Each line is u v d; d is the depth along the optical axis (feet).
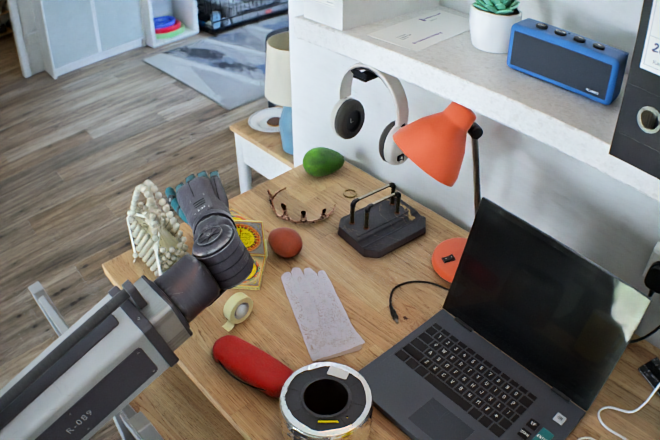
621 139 1.880
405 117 3.274
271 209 4.180
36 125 10.505
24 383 1.917
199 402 3.898
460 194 3.972
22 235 7.690
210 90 11.367
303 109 4.973
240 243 2.475
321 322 3.290
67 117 10.719
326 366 2.657
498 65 2.588
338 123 3.559
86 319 2.206
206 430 3.706
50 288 6.824
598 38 2.675
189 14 14.049
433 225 4.025
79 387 1.985
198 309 2.365
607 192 3.026
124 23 13.007
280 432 2.696
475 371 2.925
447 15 3.184
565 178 3.227
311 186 4.413
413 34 2.888
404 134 2.969
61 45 12.066
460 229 3.987
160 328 2.226
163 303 2.235
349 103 3.538
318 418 2.415
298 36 3.182
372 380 2.900
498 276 2.962
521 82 2.437
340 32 2.915
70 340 2.028
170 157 9.371
